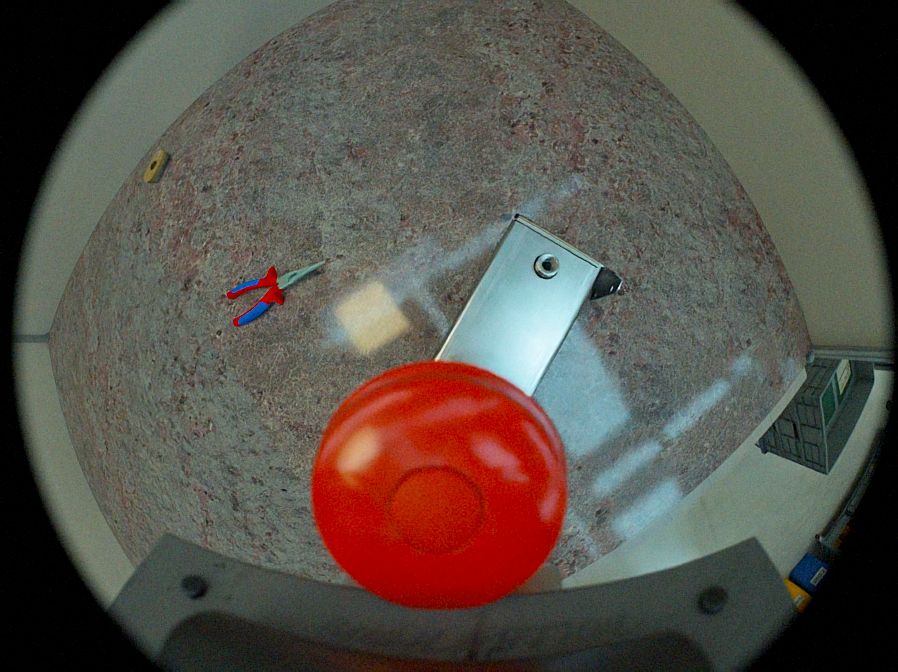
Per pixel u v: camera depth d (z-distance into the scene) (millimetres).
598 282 465
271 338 547
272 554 552
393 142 533
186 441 563
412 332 532
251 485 553
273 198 547
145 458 575
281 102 548
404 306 533
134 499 583
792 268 463
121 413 580
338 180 539
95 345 588
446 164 528
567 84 514
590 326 516
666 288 507
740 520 1307
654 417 509
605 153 511
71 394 605
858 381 779
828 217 300
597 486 515
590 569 518
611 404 514
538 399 521
